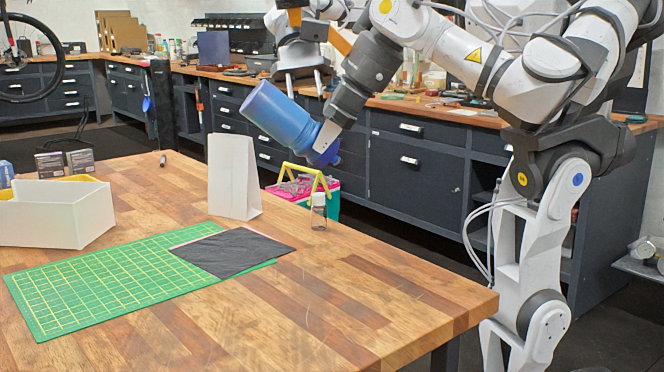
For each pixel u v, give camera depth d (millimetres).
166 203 1474
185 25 6308
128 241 1233
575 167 1160
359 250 1173
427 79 3484
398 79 3480
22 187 1328
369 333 871
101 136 6173
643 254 2256
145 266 1105
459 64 820
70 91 6557
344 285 1024
